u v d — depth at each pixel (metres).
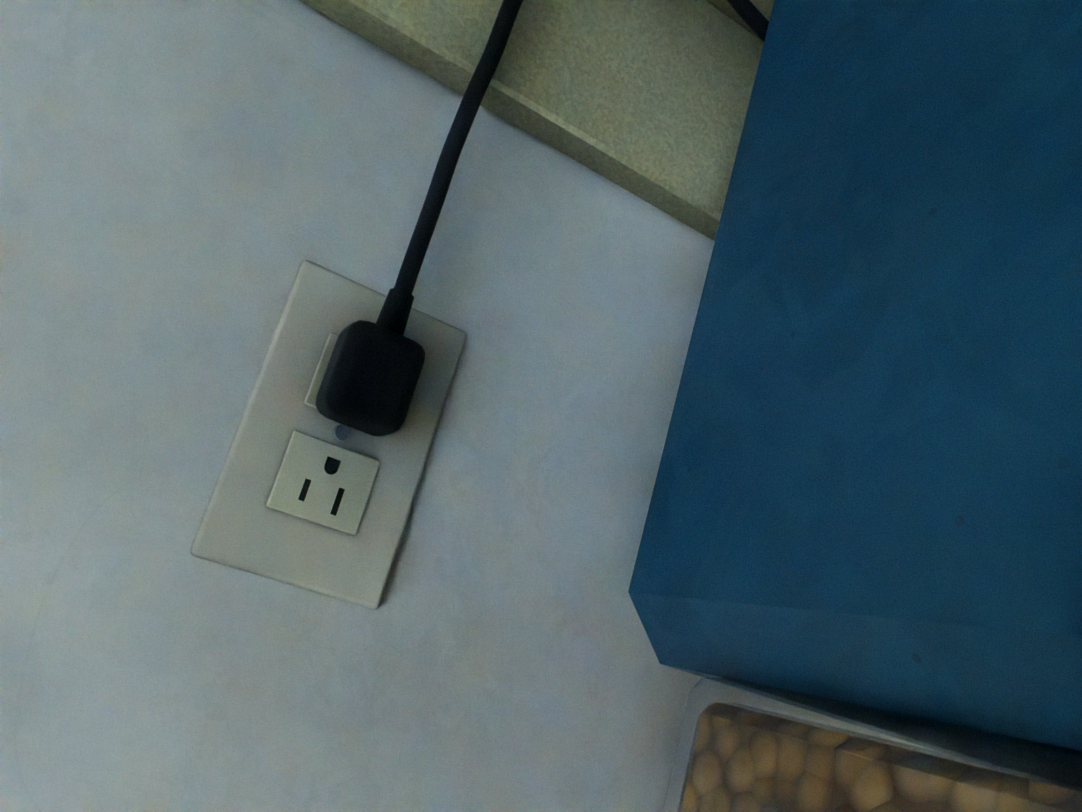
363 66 0.359
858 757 0.207
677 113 0.403
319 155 0.346
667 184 0.396
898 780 0.196
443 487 0.354
